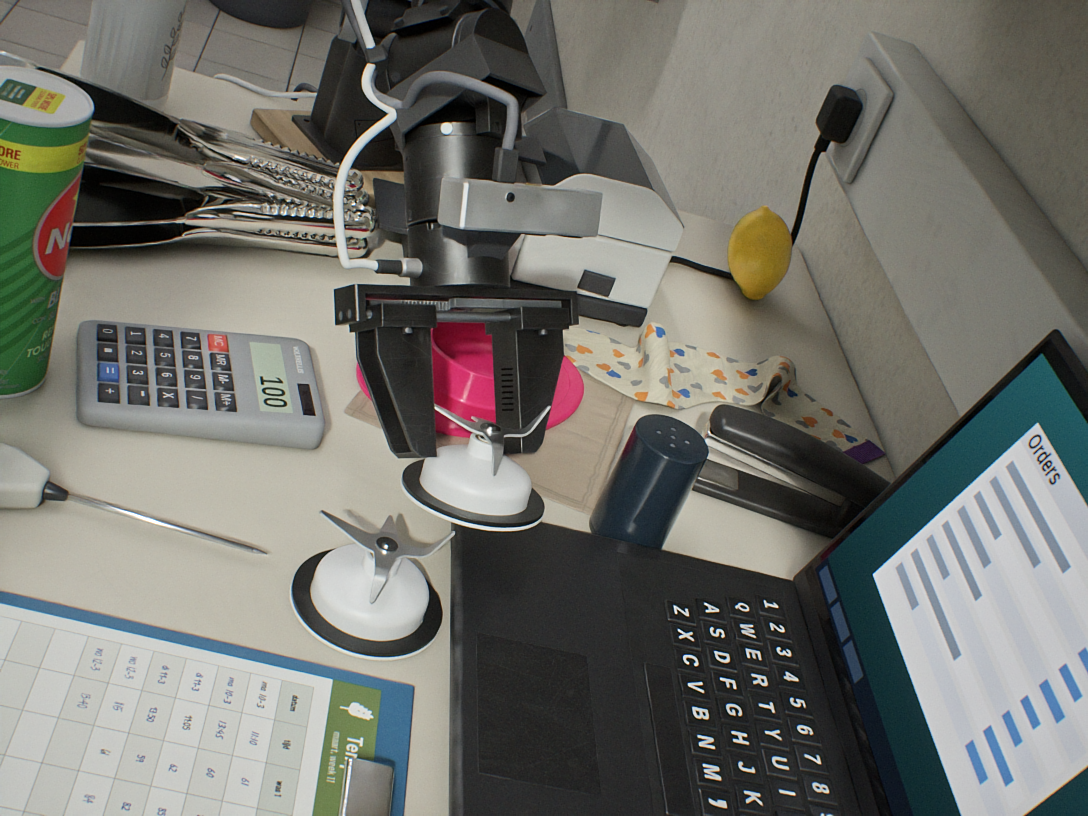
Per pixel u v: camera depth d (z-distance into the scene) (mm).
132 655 709
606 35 2645
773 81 1648
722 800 736
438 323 1021
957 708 740
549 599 827
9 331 819
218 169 1043
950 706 745
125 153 1117
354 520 856
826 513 1015
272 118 1244
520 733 731
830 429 1131
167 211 1030
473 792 689
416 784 704
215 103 1271
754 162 1643
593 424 1028
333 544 832
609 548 886
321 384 962
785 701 816
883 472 1107
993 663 735
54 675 683
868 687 806
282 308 1026
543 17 3288
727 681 814
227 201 1048
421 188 813
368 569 774
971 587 777
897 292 1078
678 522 962
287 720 706
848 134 1215
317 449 902
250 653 736
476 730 724
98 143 1109
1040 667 707
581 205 790
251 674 724
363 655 762
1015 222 957
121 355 894
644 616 841
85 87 992
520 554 853
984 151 1070
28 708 663
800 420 1128
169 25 1141
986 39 1155
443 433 957
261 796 664
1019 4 1115
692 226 1384
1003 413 826
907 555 835
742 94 1750
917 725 759
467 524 799
